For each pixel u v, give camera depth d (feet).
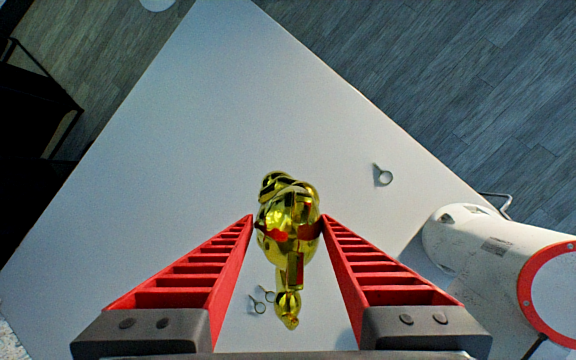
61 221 2.084
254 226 0.590
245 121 1.680
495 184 3.315
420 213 1.432
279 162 1.627
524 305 0.738
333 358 0.191
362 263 0.356
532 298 0.731
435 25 3.458
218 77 1.723
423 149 1.423
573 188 3.117
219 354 0.197
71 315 2.073
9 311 2.248
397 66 3.581
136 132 1.892
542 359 0.734
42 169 3.914
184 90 1.788
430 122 3.490
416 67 3.522
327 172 1.554
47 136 4.757
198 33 1.755
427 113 3.497
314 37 3.858
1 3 4.971
